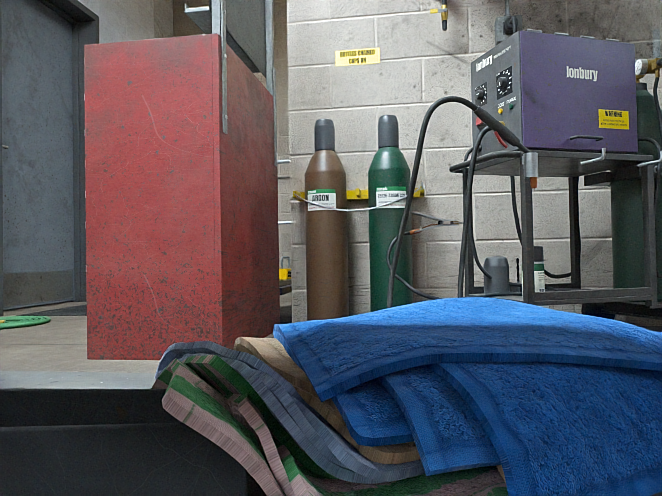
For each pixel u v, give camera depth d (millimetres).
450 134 2281
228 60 1687
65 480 194
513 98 1653
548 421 199
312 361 238
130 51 1642
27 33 3527
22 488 194
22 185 3452
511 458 181
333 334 266
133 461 195
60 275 3805
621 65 1726
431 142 2294
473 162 1674
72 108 3983
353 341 244
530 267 1569
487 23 2265
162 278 1614
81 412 251
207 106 1600
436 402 196
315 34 2381
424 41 2305
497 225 2245
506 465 181
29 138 3525
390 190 2101
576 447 196
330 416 207
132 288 1628
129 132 1638
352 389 212
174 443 195
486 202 2253
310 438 184
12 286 3345
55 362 1611
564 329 260
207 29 1809
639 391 232
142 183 1629
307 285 2192
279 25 5564
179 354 303
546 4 2228
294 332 290
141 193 1629
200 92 1604
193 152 1605
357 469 175
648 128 1831
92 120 1659
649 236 1698
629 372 240
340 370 216
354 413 194
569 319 283
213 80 1599
